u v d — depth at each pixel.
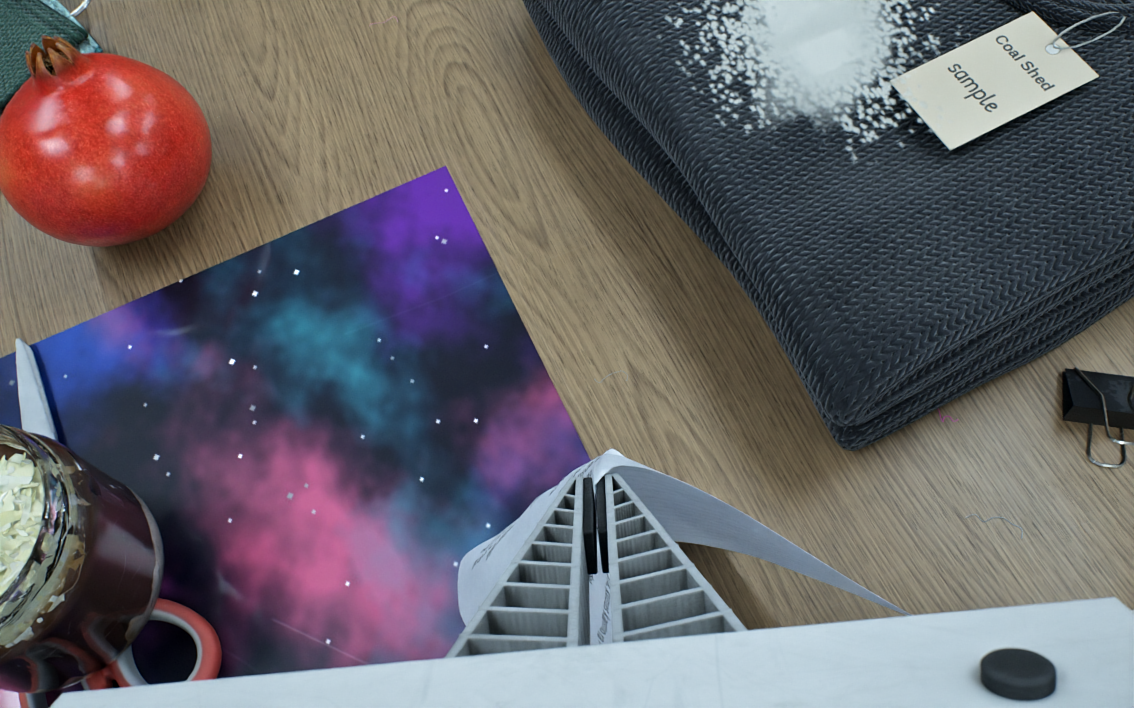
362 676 0.101
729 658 0.097
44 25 0.545
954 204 0.384
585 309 0.457
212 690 0.101
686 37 0.434
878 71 0.421
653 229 0.472
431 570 0.411
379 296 0.472
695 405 0.431
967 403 0.417
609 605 0.250
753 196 0.402
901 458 0.410
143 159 0.444
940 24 0.428
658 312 0.452
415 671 0.101
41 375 0.474
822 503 0.405
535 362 0.447
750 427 0.423
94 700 0.102
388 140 0.514
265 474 0.438
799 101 0.406
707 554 0.402
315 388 0.454
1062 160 0.386
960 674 0.090
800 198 0.398
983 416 0.414
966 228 0.379
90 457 0.452
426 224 0.487
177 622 0.402
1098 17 0.409
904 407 0.392
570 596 0.161
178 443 0.450
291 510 0.429
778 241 0.388
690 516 0.322
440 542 0.415
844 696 0.089
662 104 0.425
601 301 0.458
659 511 0.332
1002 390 0.418
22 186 0.440
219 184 0.514
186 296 0.484
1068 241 0.373
